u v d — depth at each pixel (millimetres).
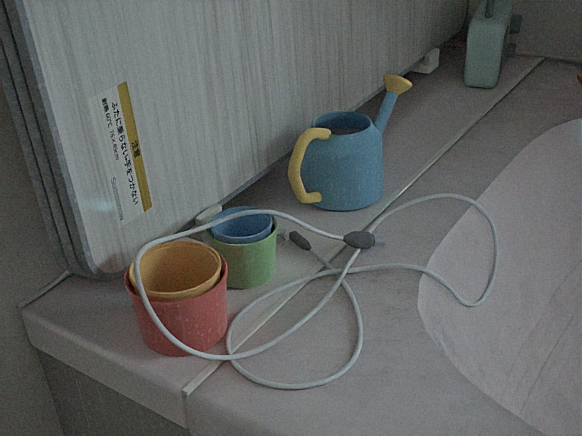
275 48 684
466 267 680
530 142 811
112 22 517
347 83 813
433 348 542
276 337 560
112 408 621
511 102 906
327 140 688
